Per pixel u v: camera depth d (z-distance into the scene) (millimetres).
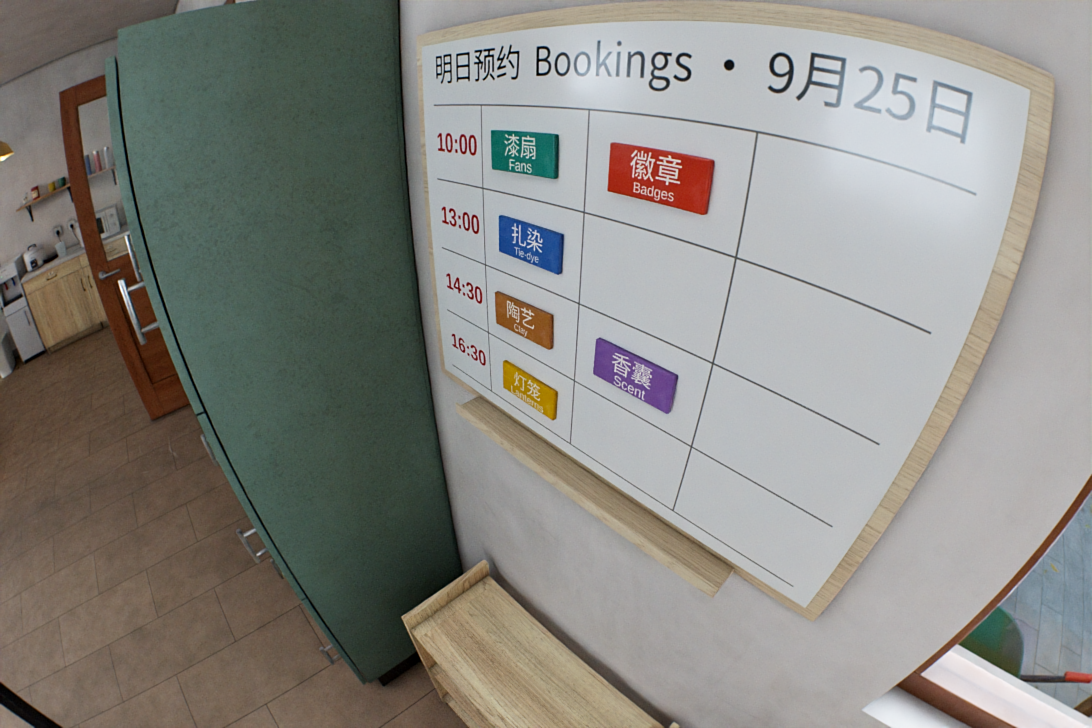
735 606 579
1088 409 206
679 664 734
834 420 375
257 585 1604
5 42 1082
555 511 821
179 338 575
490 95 516
